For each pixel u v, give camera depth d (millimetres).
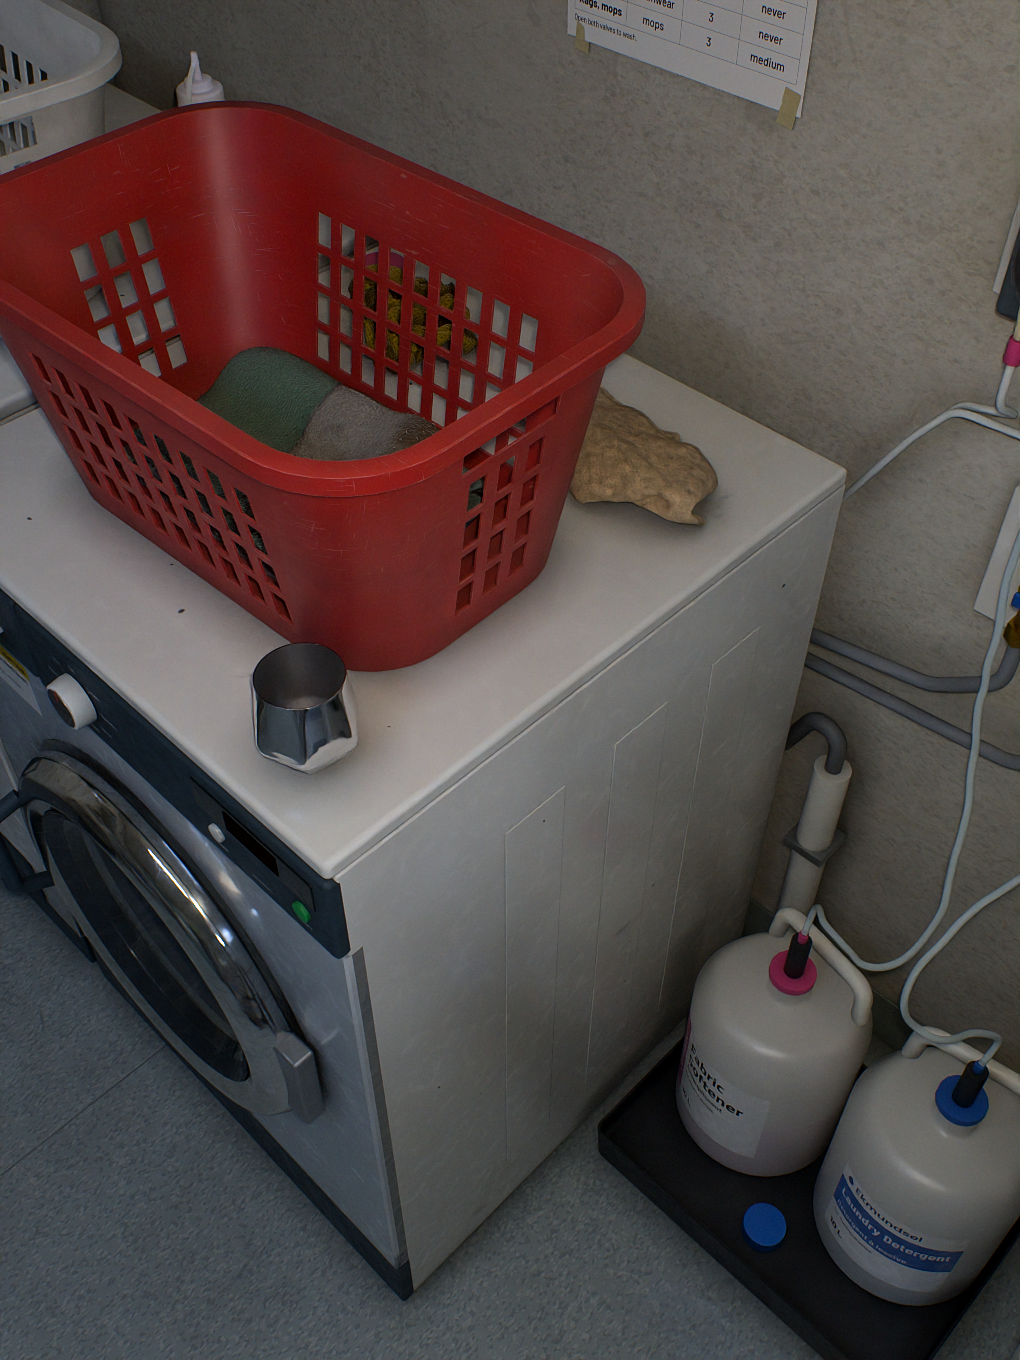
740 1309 1732
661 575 1242
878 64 1181
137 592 1225
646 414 1416
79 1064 1964
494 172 1603
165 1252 1779
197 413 958
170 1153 1872
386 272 1289
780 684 1537
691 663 1319
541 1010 1520
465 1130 1547
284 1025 1333
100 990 2048
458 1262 1771
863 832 1767
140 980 1643
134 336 1516
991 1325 1720
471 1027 1396
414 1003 1260
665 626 1230
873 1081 1605
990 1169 1519
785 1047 1624
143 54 2012
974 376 1279
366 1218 1593
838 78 1216
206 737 1104
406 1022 1270
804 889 1834
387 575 1038
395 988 1213
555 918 1405
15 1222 1806
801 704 1719
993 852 1610
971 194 1183
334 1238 1792
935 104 1163
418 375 1325
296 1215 1813
